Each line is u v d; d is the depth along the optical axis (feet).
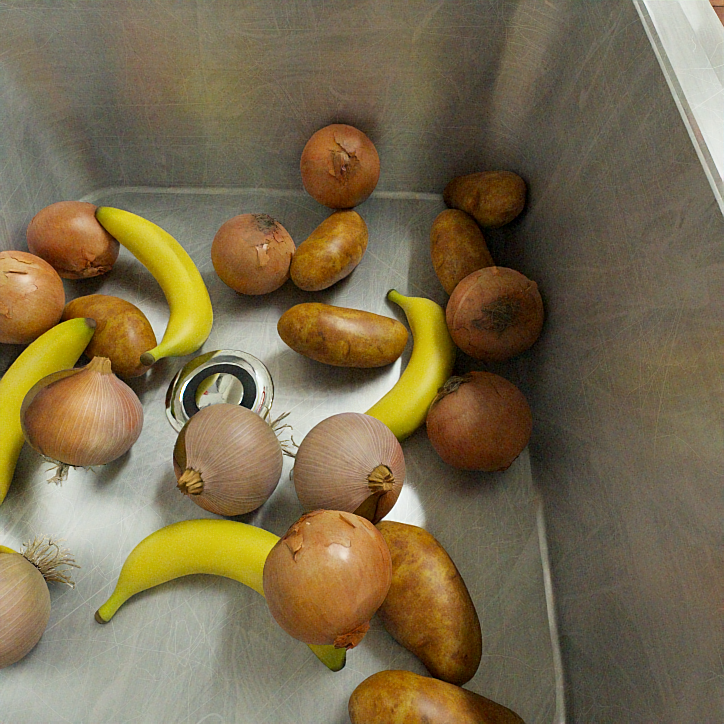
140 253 1.556
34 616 1.045
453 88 1.545
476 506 1.297
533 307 1.294
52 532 1.279
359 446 1.103
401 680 0.961
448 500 1.306
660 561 0.799
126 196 1.881
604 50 1.107
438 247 1.524
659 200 0.862
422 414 1.327
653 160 0.888
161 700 1.099
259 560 1.124
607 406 0.997
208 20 1.427
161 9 1.410
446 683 0.988
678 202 0.809
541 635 1.151
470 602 1.068
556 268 1.306
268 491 1.187
